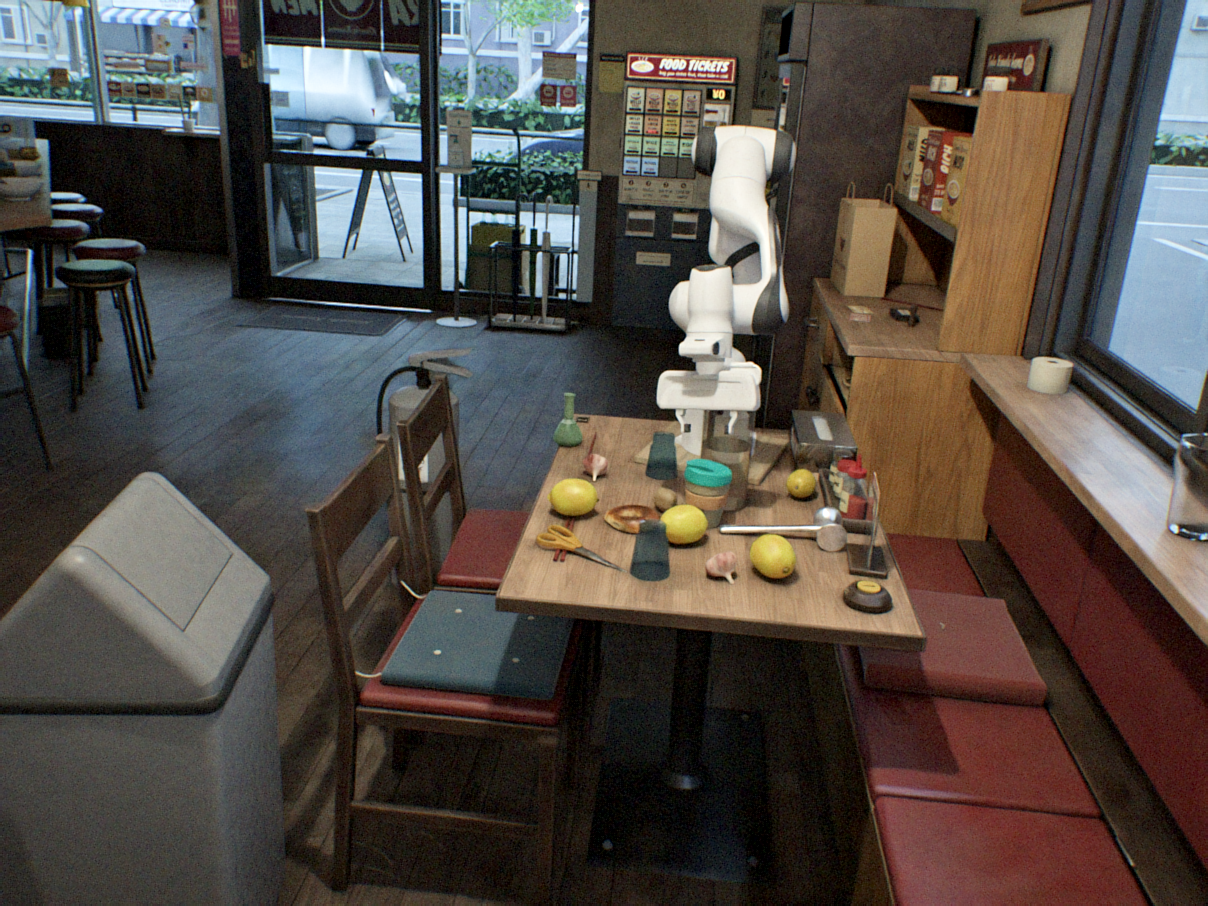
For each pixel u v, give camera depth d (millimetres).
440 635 2021
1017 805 1711
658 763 2422
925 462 2724
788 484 2162
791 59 3340
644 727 2550
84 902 1643
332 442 4353
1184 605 1353
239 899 1704
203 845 1621
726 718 2604
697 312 1956
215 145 7884
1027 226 2507
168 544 1650
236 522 3570
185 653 1520
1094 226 2365
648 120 5861
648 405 5069
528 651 1981
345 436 4430
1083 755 1847
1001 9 3086
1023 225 2507
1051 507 2173
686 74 5774
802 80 3362
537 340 6174
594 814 2248
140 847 1615
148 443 4234
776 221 2063
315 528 1769
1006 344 2604
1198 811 1500
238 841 1687
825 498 2140
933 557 2577
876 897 1712
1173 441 1864
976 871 1555
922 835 1622
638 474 2263
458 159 6134
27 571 3171
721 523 2036
